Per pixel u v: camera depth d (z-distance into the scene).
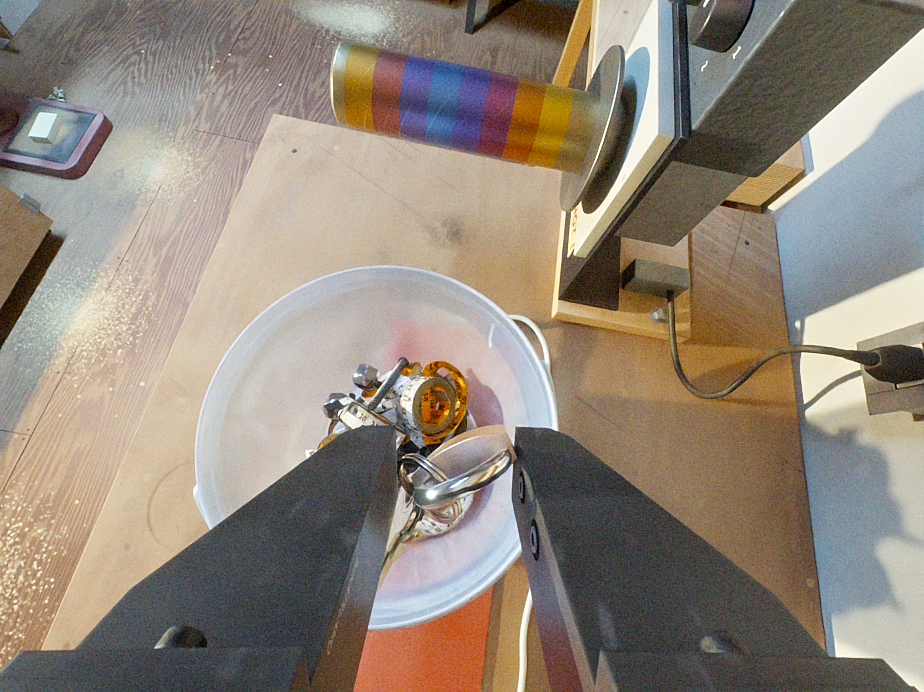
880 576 0.356
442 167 0.520
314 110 1.652
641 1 0.683
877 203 0.421
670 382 0.452
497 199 0.512
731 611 0.060
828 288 0.458
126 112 1.562
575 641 0.058
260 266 0.451
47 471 1.141
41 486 1.127
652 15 0.289
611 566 0.068
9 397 1.194
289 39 1.767
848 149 0.466
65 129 1.448
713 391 0.454
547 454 0.103
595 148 0.293
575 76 1.860
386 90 0.300
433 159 0.523
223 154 1.541
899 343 0.334
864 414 0.395
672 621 0.058
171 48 1.688
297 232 0.470
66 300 1.303
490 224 0.498
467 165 0.525
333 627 0.059
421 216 0.493
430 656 0.347
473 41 1.872
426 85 0.298
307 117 1.637
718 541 0.402
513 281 0.475
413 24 1.871
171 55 1.675
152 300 1.330
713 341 0.474
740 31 0.210
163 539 0.358
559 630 0.066
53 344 1.254
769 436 0.443
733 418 0.445
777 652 0.054
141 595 0.062
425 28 1.870
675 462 0.423
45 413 1.189
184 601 0.061
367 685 0.336
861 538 0.377
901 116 0.413
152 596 0.062
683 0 0.249
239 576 0.065
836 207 0.467
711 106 0.226
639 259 0.442
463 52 1.842
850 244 0.442
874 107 0.444
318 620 0.058
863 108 0.457
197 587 0.063
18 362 1.228
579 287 0.452
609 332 0.465
